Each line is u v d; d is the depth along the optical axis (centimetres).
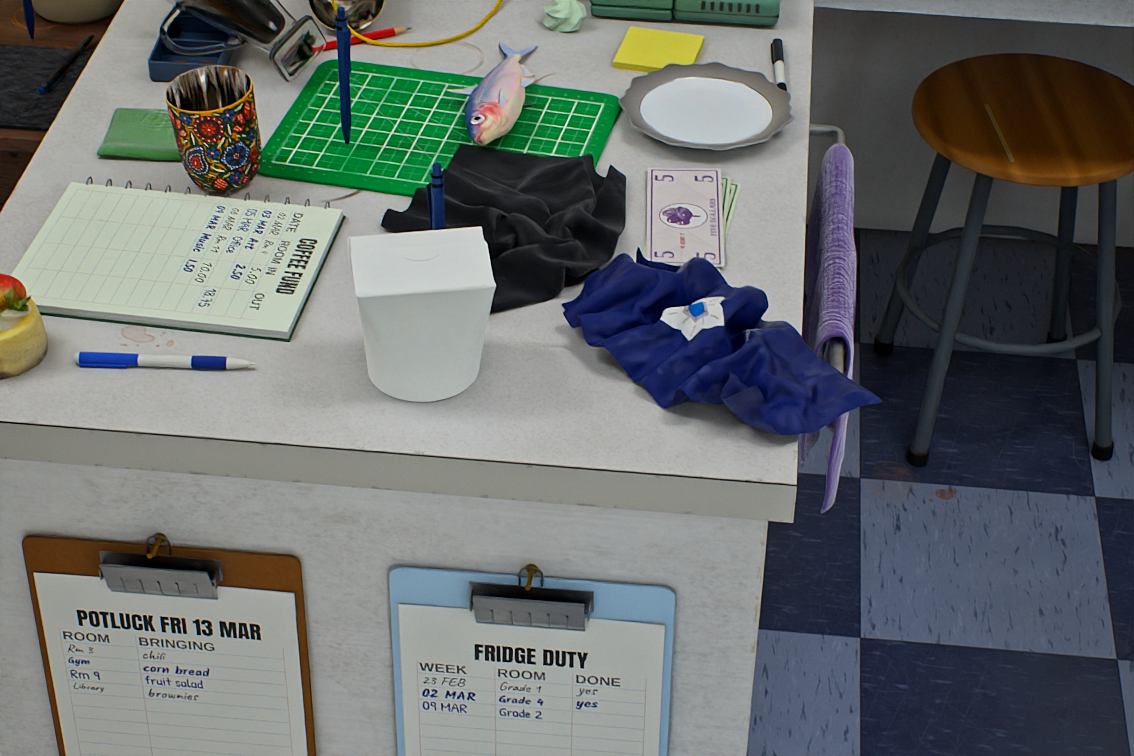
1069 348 280.1
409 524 172.6
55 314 179.2
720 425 169.0
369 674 182.9
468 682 181.0
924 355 310.9
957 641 264.0
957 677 259.1
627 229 191.1
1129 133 270.7
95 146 200.8
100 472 172.8
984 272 328.0
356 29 218.4
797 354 175.1
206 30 217.9
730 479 163.9
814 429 168.2
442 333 167.4
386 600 177.7
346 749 188.5
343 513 172.6
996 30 315.3
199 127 188.9
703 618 175.1
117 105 206.9
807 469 289.9
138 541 176.7
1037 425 298.3
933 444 294.6
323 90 209.1
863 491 286.4
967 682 258.5
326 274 184.7
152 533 176.1
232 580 177.3
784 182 197.7
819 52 320.4
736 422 169.4
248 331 177.1
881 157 329.7
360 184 195.6
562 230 185.4
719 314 172.2
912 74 320.9
